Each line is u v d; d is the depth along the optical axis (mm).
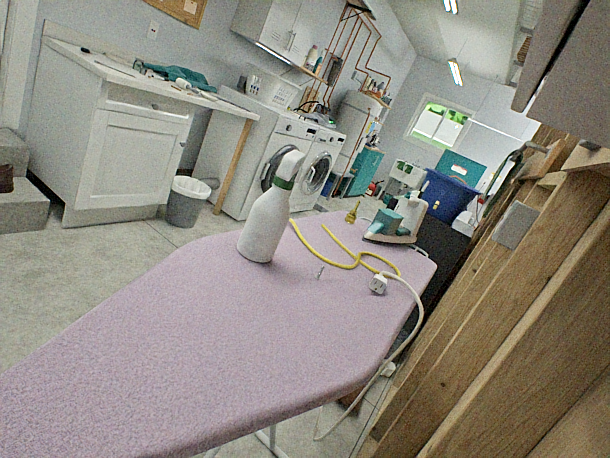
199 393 319
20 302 1343
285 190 568
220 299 458
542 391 414
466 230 2112
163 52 2404
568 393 401
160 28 2299
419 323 719
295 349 431
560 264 729
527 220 758
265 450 1222
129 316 367
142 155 1981
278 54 2985
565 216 717
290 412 354
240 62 3033
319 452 1304
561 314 398
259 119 2705
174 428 280
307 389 379
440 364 866
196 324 398
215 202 2998
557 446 383
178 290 439
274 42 2790
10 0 1666
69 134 1756
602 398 360
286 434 1315
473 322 820
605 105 260
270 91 2818
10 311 1289
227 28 2738
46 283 1483
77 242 1817
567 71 233
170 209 2381
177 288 442
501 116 5944
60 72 1746
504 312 787
